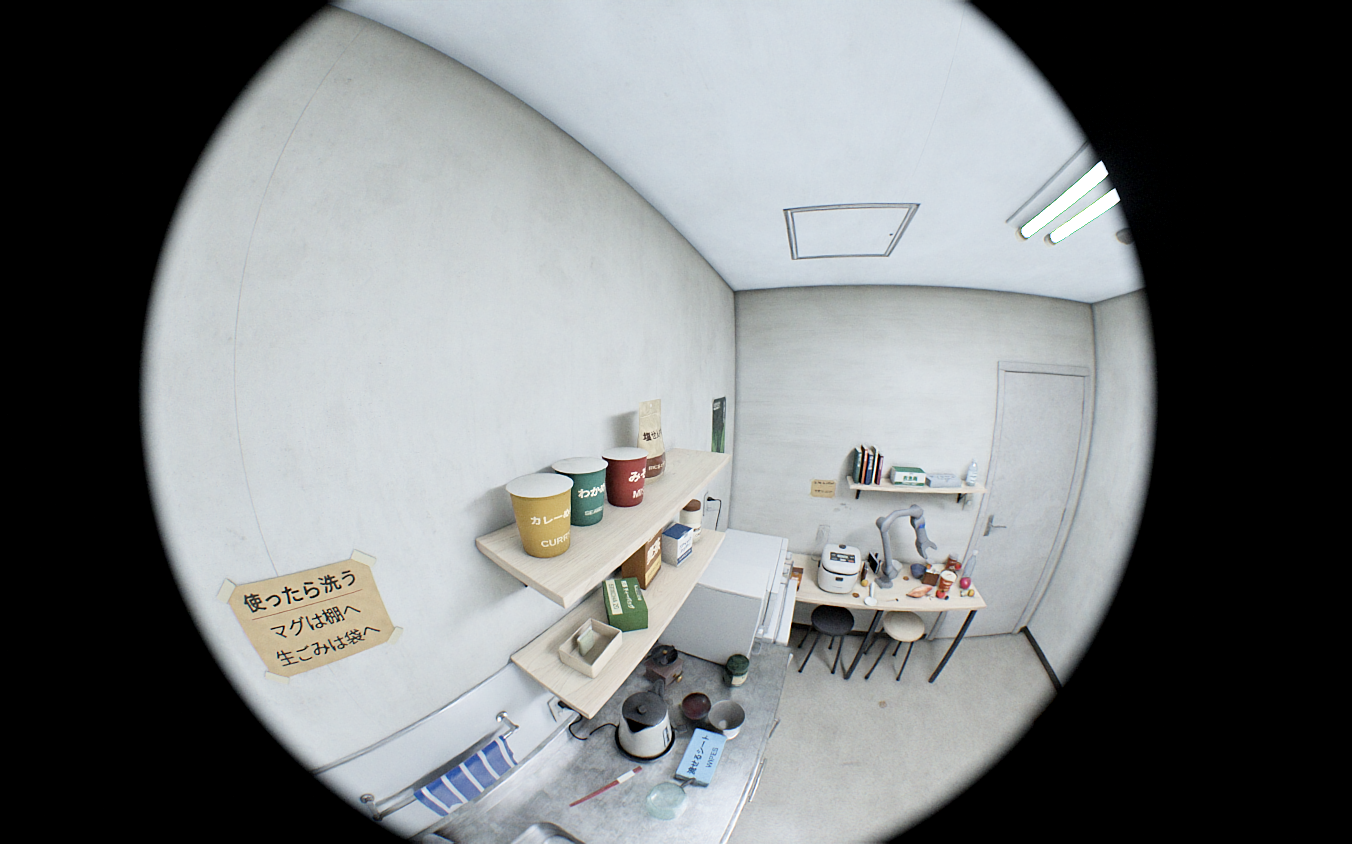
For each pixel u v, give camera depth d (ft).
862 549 4.756
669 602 2.018
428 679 0.847
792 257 3.913
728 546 4.089
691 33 0.819
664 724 1.500
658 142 1.808
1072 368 2.024
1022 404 2.896
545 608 1.666
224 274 0.277
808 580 4.504
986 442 3.390
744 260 4.260
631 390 2.588
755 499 5.984
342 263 0.699
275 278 0.468
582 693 1.137
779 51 0.846
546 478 1.356
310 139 0.396
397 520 0.937
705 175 2.228
